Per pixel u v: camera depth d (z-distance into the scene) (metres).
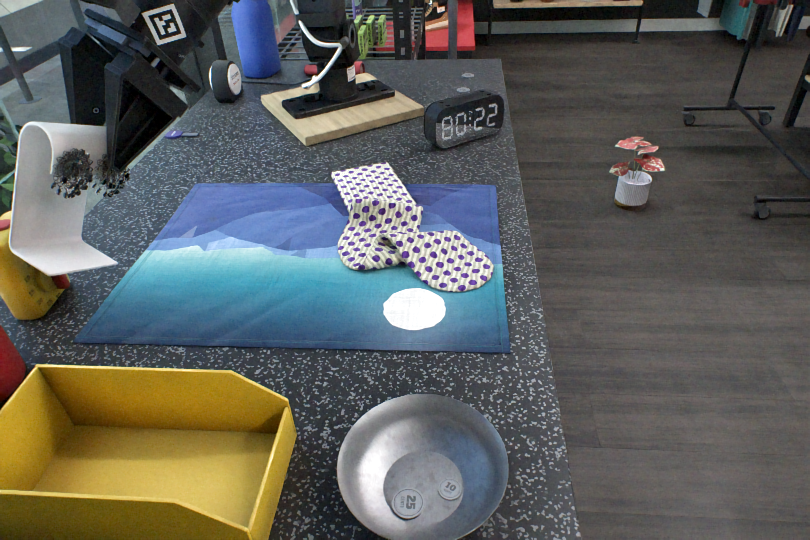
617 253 2.161
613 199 2.476
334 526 0.398
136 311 0.588
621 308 1.914
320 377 0.509
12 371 0.504
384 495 0.411
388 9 1.802
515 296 0.588
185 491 0.419
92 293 0.617
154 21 0.500
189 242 0.686
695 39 4.269
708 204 2.416
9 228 0.549
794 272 2.034
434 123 0.836
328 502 0.413
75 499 0.341
